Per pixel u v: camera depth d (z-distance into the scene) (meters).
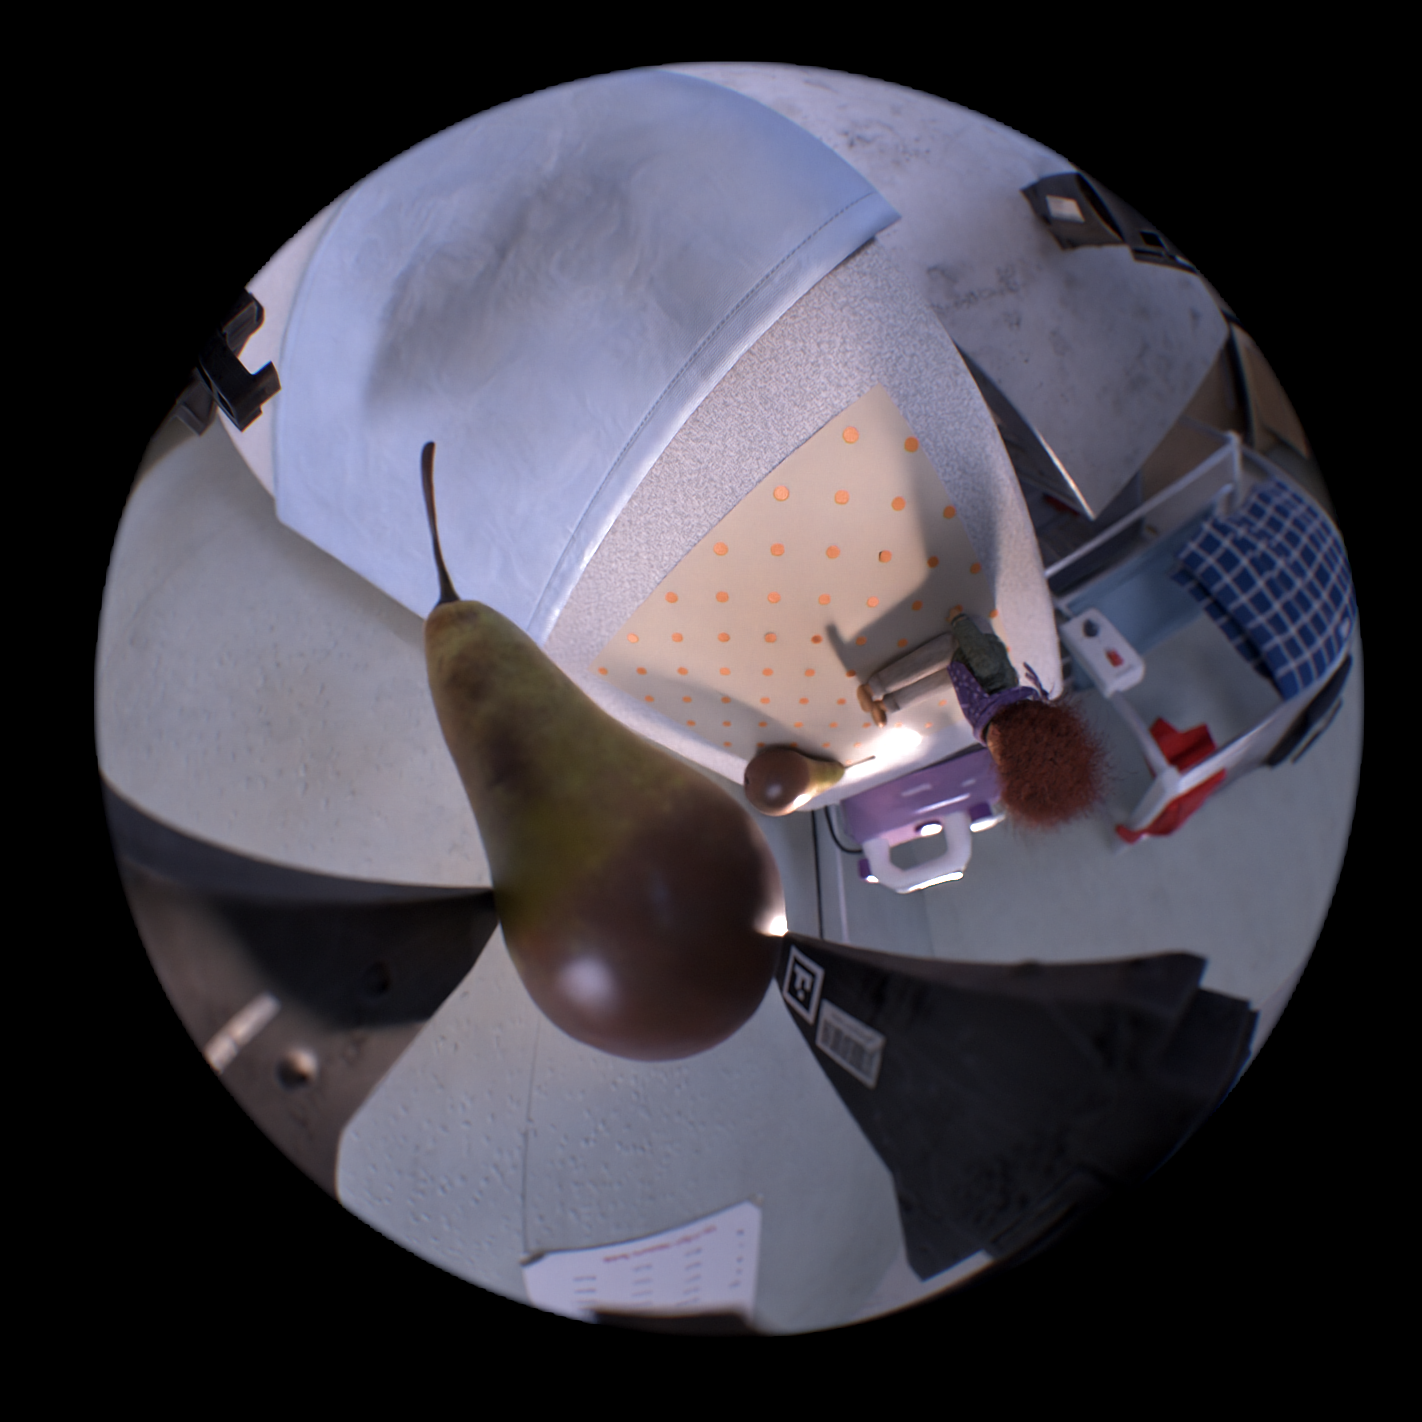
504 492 0.163
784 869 0.518
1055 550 0.822
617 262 0.081
